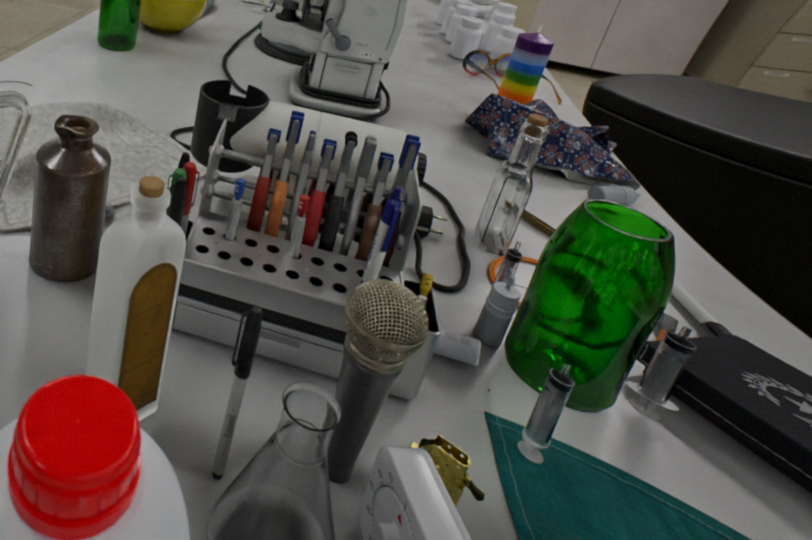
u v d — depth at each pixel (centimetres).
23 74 104.5
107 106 88.8
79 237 58.1
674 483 50.4
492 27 152.1
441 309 63.1
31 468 18.5
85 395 20.7
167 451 44.9
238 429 47.3
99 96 100.3
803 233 150.6
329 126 67.9
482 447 48.8
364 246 55.9
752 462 54.2
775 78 366.5
